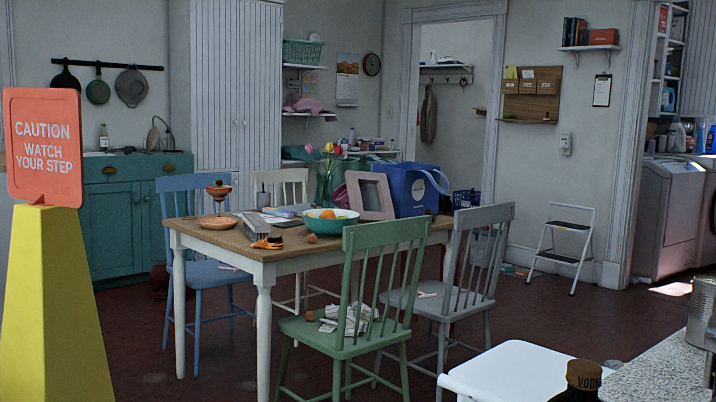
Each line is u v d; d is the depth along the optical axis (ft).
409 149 19.141
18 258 4.283
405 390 7.531
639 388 2.667
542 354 5.545
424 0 18.020
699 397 2.602
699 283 3.136
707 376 2.232
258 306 7.118
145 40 14.128
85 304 4.491
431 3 17.835
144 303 12.267
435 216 9.688
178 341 8.899
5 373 4.396
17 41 12.316
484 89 23.897
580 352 10.561
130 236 13.082
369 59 19.032
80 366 4.457
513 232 16.437
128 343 10.250
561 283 14.773
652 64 13.762
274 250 7.094
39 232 4.167
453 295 8.788
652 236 14.892
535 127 15.668
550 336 11.262
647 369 2.869
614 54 14.000
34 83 12.644
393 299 8.508
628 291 14.265
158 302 12.357
